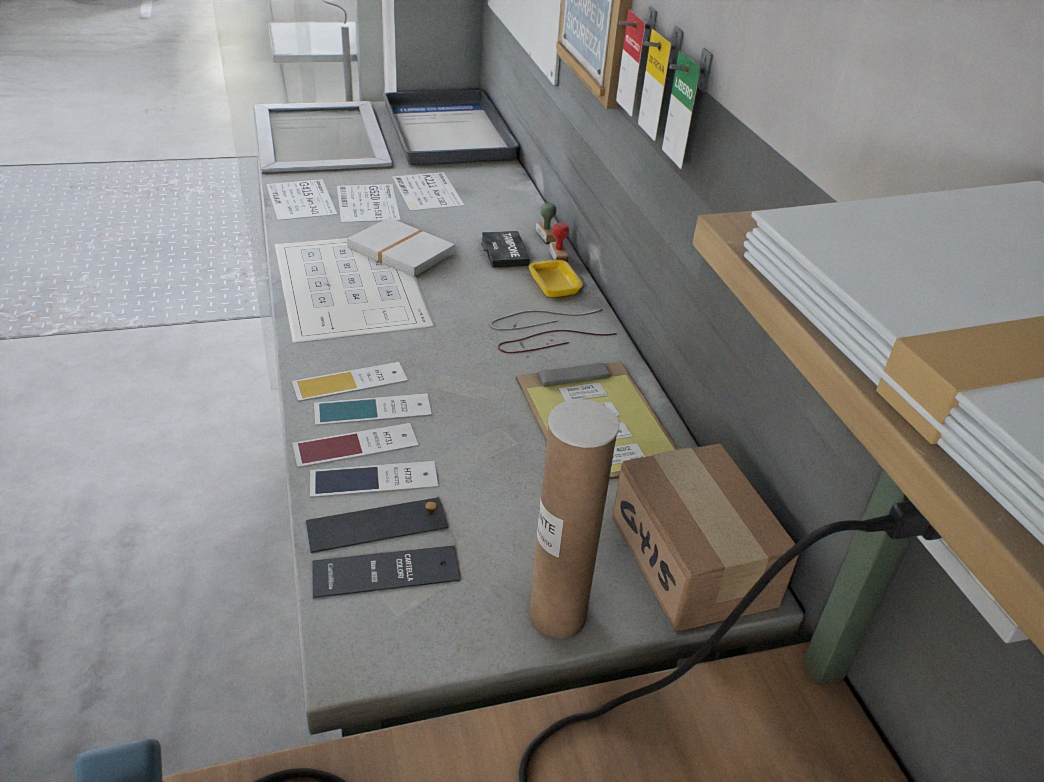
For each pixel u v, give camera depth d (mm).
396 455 1098
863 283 439
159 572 2061
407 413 1162
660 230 1202
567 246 1552
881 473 738
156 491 2264
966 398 368
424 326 1327
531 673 875
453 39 2034
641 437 1148
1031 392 374
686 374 1174
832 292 445
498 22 1889
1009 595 342
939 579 743
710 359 1101
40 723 1756
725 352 1060
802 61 847
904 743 816
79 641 1906
